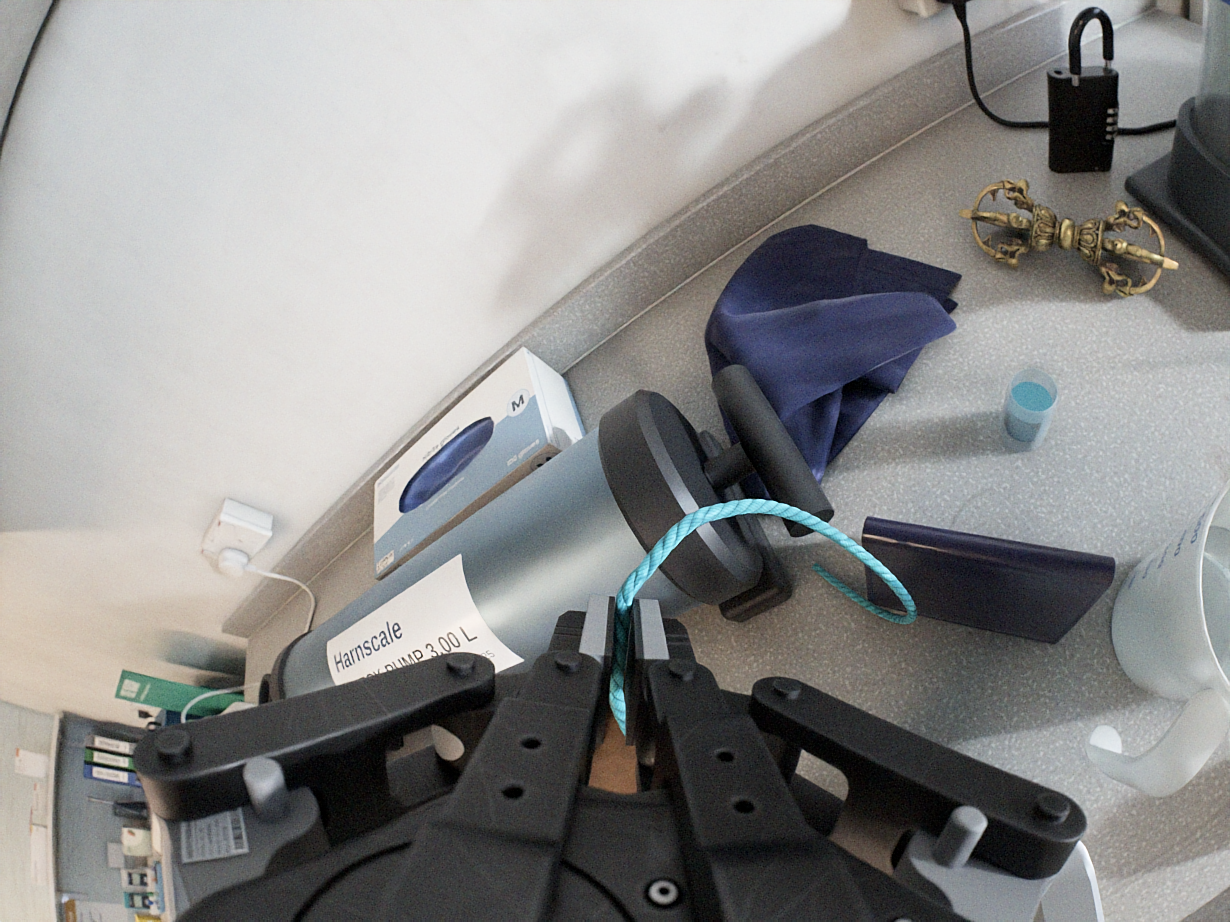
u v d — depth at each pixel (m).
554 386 0.427
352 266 0.345
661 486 0.201
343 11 0.195
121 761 1.105
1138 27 0.191
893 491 0.256
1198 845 0.074
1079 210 0.224
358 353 0.412
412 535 0.408
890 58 0.288
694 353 0.388
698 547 0.200
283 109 0.231
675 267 0.413
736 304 0.351
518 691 0.079
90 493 0.409
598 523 0.216
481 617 0.243
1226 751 0.086
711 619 0.293
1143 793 0.109
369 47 0.221
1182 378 0.158
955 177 0.297
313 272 0.337
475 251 0.370
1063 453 0.200
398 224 0.331
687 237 0.390
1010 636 0.188
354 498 0.543
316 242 0.318
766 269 0.360
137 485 0.431
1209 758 0.091
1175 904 0.066
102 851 0.918
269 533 0.529
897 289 0.295
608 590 0.221
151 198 0.232
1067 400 0.206
